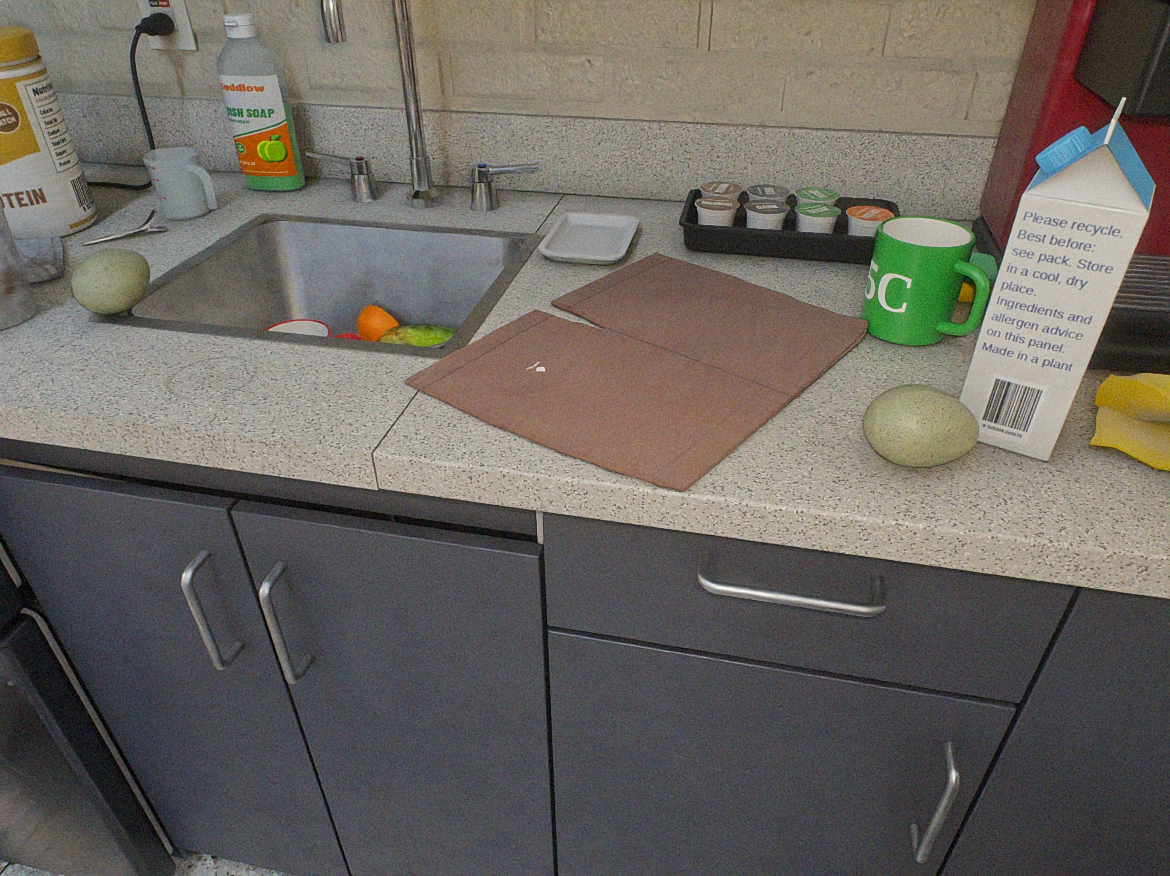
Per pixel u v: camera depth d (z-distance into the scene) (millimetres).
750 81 985
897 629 629
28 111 894
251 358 718
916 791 735
